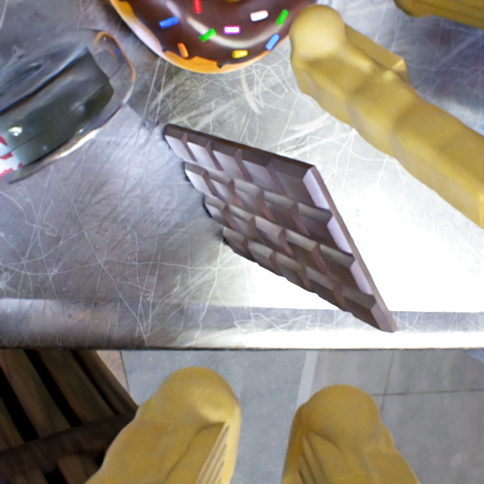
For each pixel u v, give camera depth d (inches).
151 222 15.24
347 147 16.65
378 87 10.32
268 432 61.31
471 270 18.78
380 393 65.08
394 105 10.12
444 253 18.32
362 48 10.69
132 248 15.20
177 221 15.46
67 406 29.03
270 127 15.83
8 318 14.37
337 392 7.79
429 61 17.02
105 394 29.96
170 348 15.86
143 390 56.18
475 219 9.56
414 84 16.99
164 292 15.67
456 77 17.40
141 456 7.23
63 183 14.39
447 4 11.49
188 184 15.38
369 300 11.91
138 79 14.53
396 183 17.35
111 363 48.93
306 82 11.19
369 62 10.55
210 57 13.57
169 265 15.59
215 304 16.18
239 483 61.28
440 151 9.55
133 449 7.29
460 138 9.57
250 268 16.33
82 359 32.49
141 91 14.60
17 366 31.29
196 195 15.50
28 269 14.46
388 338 17.98
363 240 17.31
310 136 16.23
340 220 11.21
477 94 17.74
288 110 15.91
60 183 14.37
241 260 16.21
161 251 15.46
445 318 18.67
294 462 7.99
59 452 25.40
